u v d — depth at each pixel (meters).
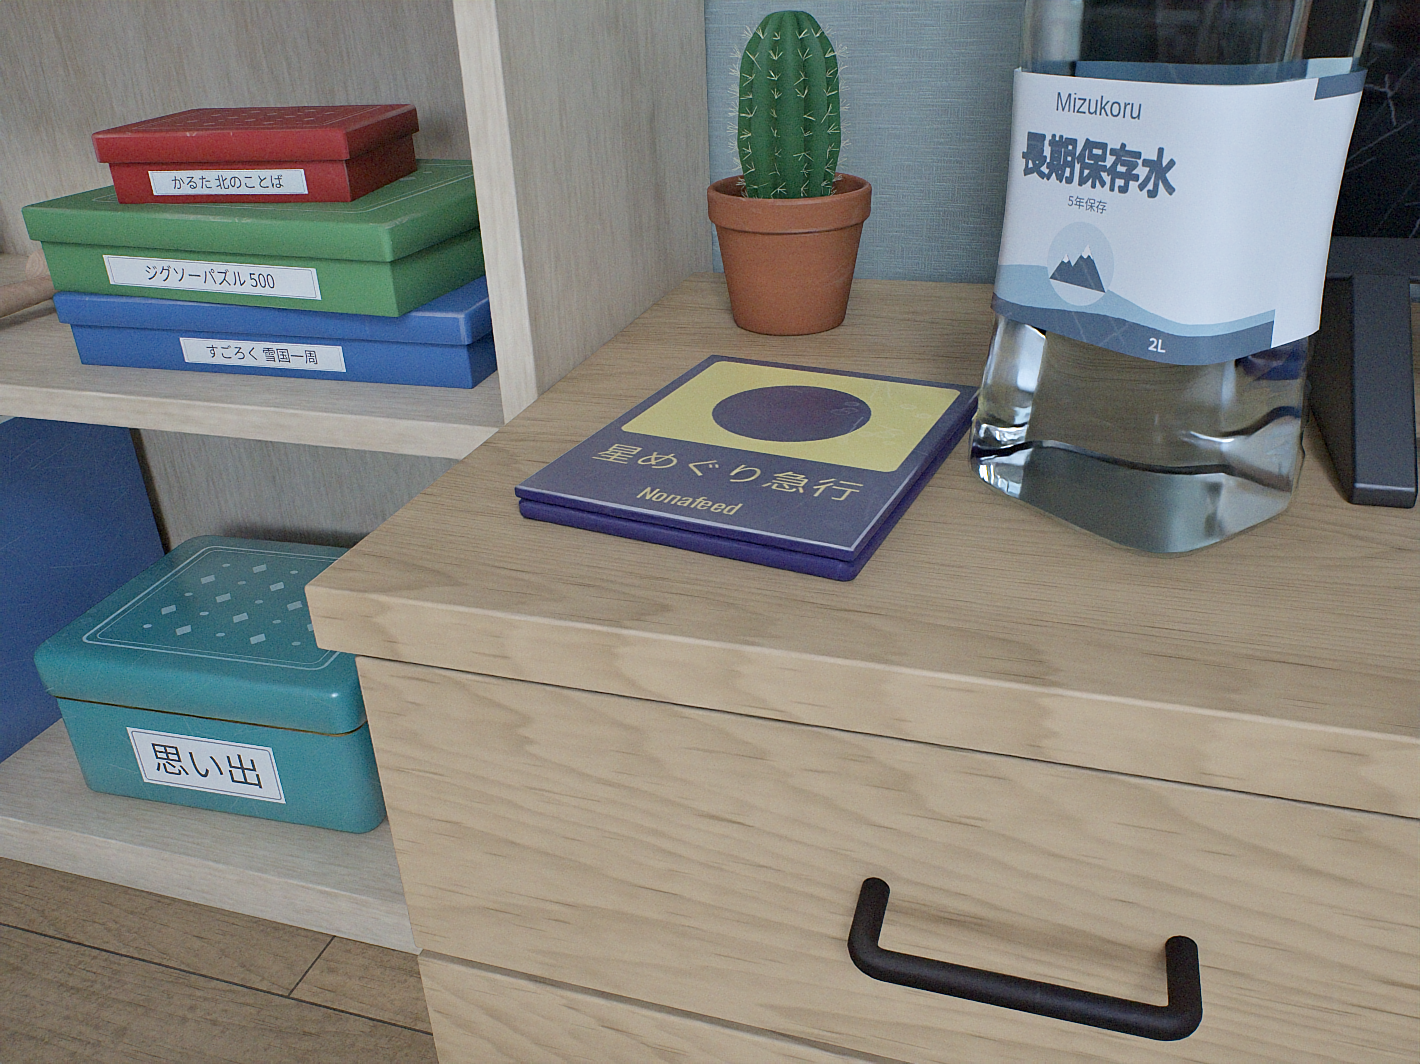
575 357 0.600
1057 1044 0.394
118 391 0.652
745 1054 0.445
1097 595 0.374
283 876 0.798
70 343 0.740
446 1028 0.496
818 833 0.384
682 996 0.441
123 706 0.828
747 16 0.740
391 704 0.417
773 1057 0.441
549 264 0.558
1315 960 0.347
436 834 0.442
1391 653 0.338
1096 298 0.377
